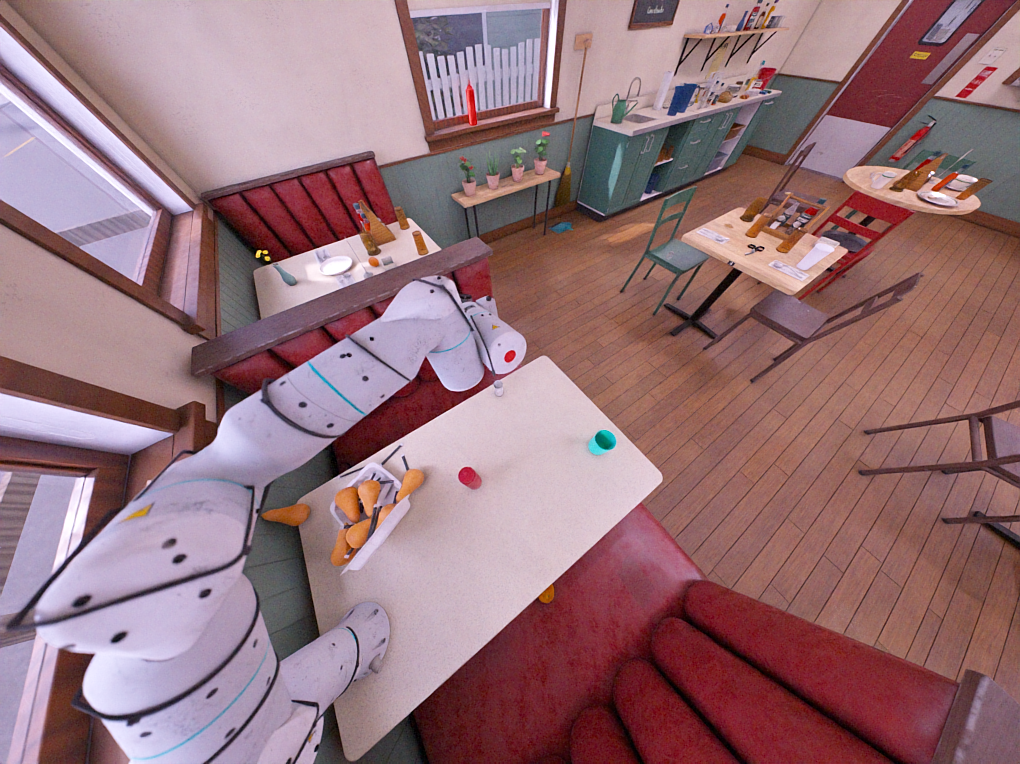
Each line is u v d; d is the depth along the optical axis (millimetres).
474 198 2233
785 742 442
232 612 235
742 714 512
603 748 617
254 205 1595
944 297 2274
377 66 1518
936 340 2005
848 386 1798
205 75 1222
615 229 3034
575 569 923
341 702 573
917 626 1124
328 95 1495
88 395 498
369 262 1453
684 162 3097
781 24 2763
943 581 1205
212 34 1154
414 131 1847
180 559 179
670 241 2054
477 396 994
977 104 2602
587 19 1916
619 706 706
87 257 647
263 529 702
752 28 2731
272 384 273
